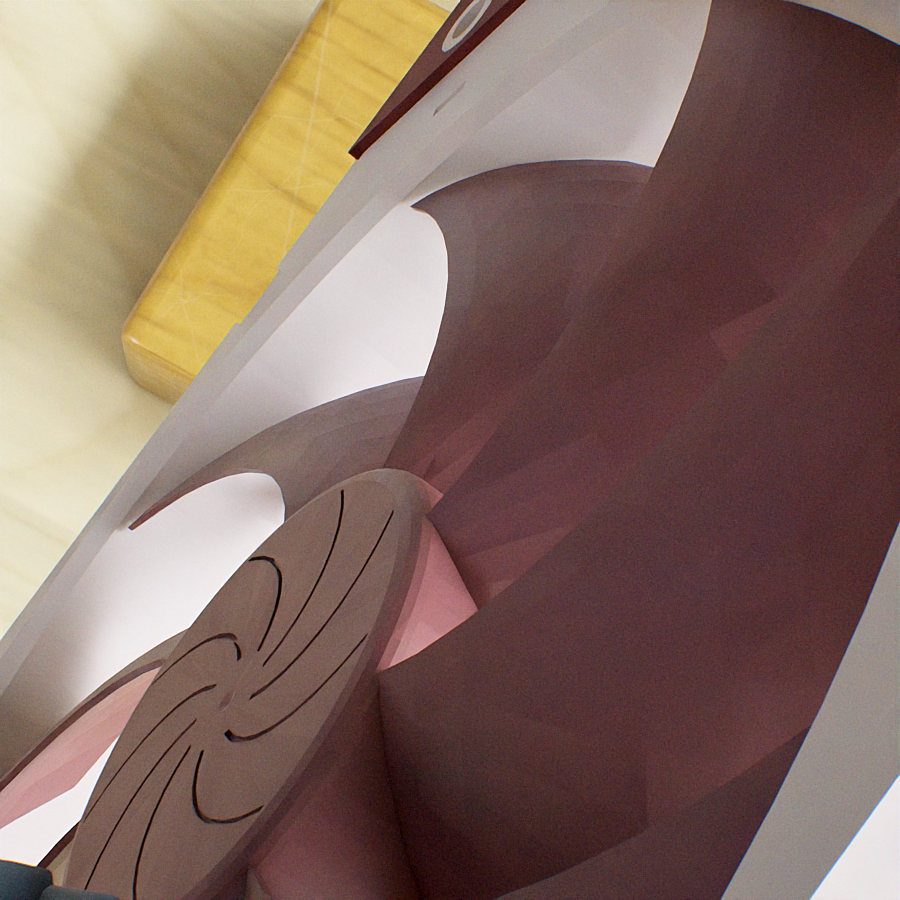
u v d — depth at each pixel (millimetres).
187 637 130
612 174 140
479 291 131
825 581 83
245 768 107
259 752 107
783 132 111
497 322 127
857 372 86
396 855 102
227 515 172
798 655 83
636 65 141
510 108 149
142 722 127
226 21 367
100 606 170
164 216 359
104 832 120
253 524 172
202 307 322
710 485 88
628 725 88
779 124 112
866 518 83
